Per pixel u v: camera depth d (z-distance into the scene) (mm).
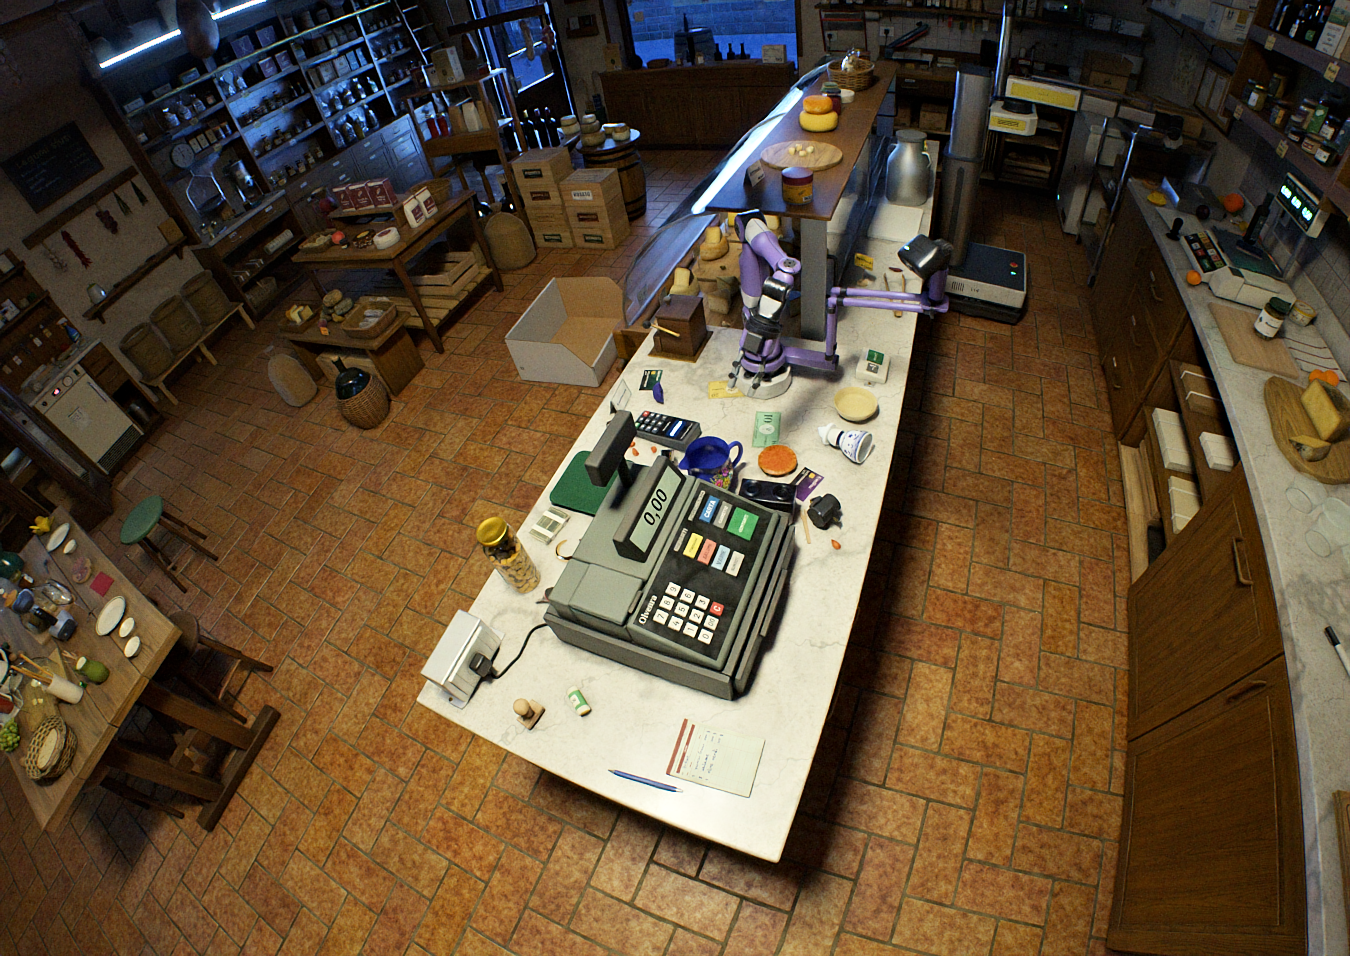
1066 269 3215
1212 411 1541
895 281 1777
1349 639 797
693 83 4571
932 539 2158
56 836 1668
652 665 986
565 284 3273
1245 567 1078
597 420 1493
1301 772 706
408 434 3010
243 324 4501
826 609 1076
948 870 1424
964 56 3753
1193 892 877
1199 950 774
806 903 1440
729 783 890
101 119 2836
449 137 3610
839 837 1550
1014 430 2439
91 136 2817
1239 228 1849
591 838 1646
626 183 3965
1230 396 1266
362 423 3020
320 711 2022
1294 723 774
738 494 1179
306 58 4091
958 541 2133
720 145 5023
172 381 4072
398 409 3172
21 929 1384
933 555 2116
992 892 1353
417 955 1426
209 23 2389
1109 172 2913
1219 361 1356
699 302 1536
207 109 3426
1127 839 1233
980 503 2225
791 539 1083
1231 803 877
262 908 1518
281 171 4312
